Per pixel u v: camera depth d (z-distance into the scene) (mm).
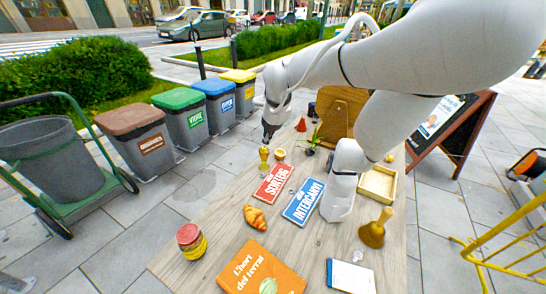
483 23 115
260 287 503
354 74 223
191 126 2010
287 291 498
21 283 1100
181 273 543
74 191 1313
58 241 1345
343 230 662
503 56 120
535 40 113
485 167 2116
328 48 233
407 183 1887
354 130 379
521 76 5413
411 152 1993
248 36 5570
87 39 2641
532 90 4396
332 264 561
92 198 1390
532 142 2563
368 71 203
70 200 1332
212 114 2309
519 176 2009
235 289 499
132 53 3063
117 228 1434
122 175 1515
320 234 648
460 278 1216
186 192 1729
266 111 533
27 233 1386
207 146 2313
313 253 596
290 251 600
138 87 3270
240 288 501
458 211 1632
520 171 1906
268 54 6613
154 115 1578
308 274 548
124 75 3091
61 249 1302
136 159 1599
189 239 515
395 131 293
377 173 894
